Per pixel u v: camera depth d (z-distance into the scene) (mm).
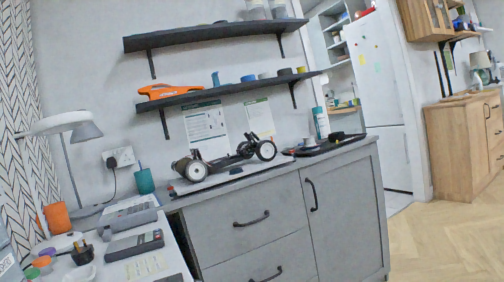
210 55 1382
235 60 1435
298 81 1589
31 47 1015
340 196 1167
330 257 1154
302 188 1079
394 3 1976
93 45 1153
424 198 2120
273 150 1099
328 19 3363
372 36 2320
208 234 932
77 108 1134
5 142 657
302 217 1081
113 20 1184
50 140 1085
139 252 500
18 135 574
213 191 927
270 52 1516
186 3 1325
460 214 1728
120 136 1216
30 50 998
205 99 1375
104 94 1183
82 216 920
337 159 1148
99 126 1176
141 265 450
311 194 1096
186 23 1328
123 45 1105
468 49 2537
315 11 3754
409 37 1988
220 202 949
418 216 1940
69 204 1120
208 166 1093
